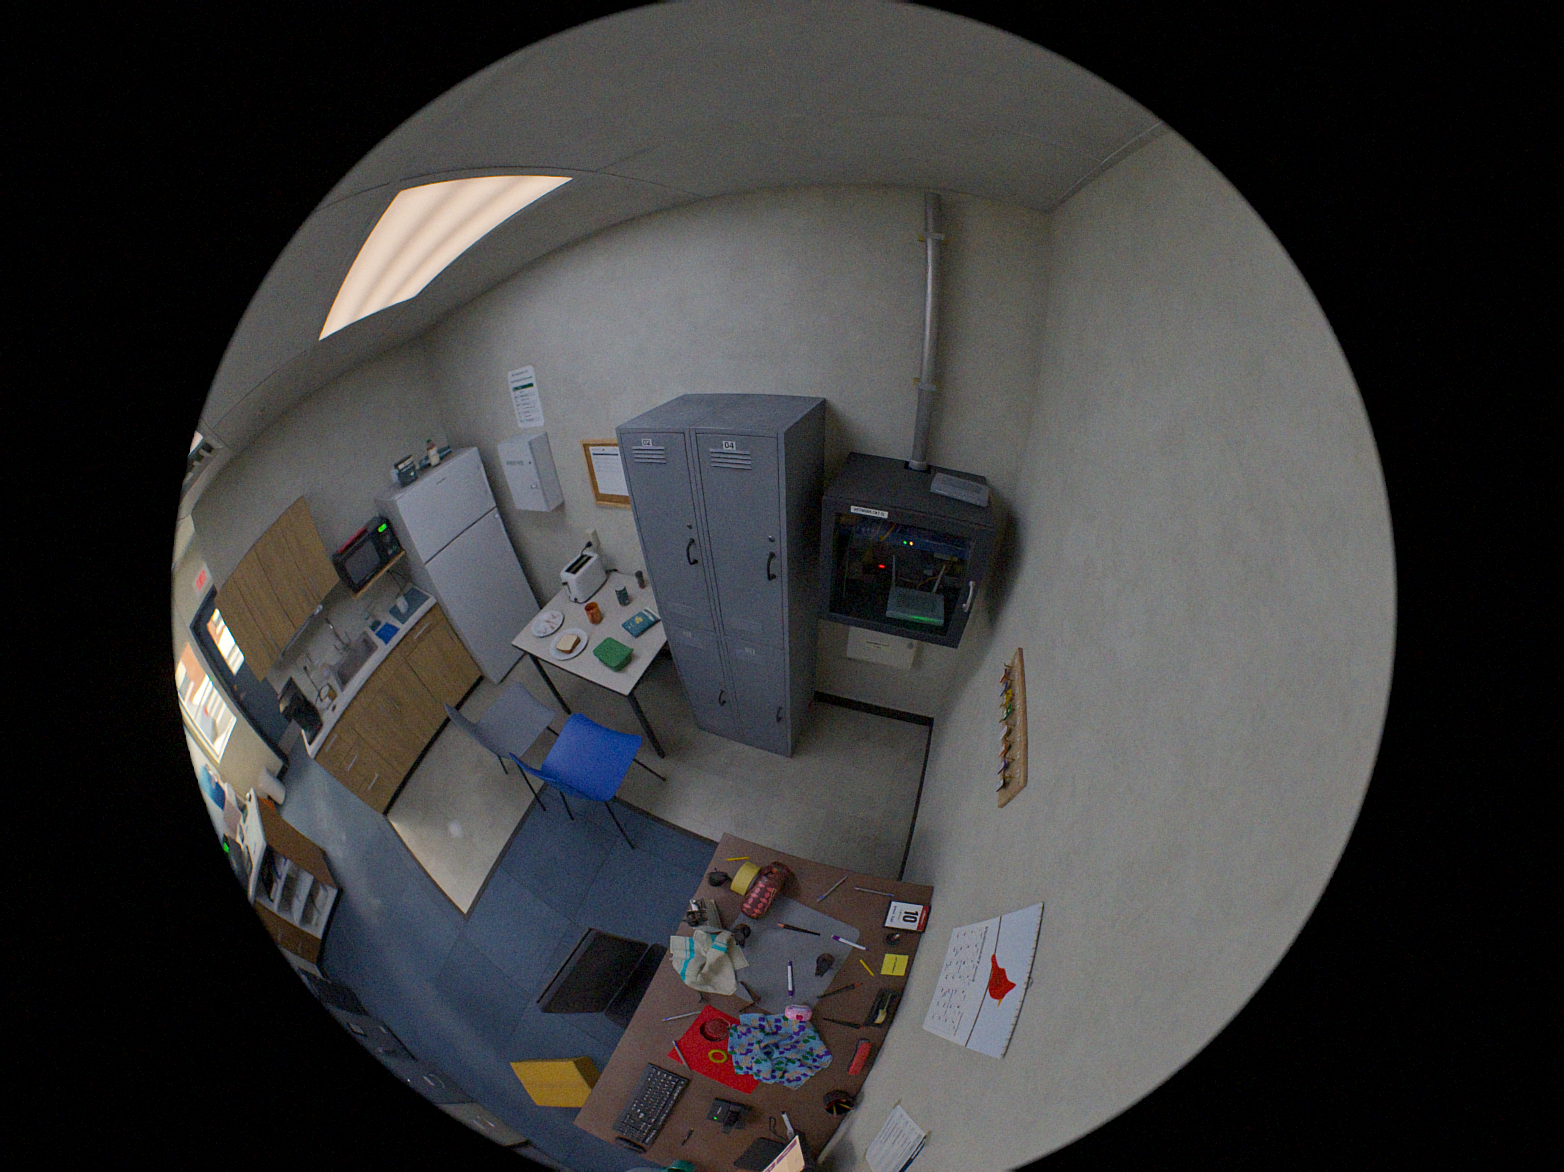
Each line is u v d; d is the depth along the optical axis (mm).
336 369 893
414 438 1943
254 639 659
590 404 1714
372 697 1566
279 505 869
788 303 1183
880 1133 218
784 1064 590
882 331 1156
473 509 2125
